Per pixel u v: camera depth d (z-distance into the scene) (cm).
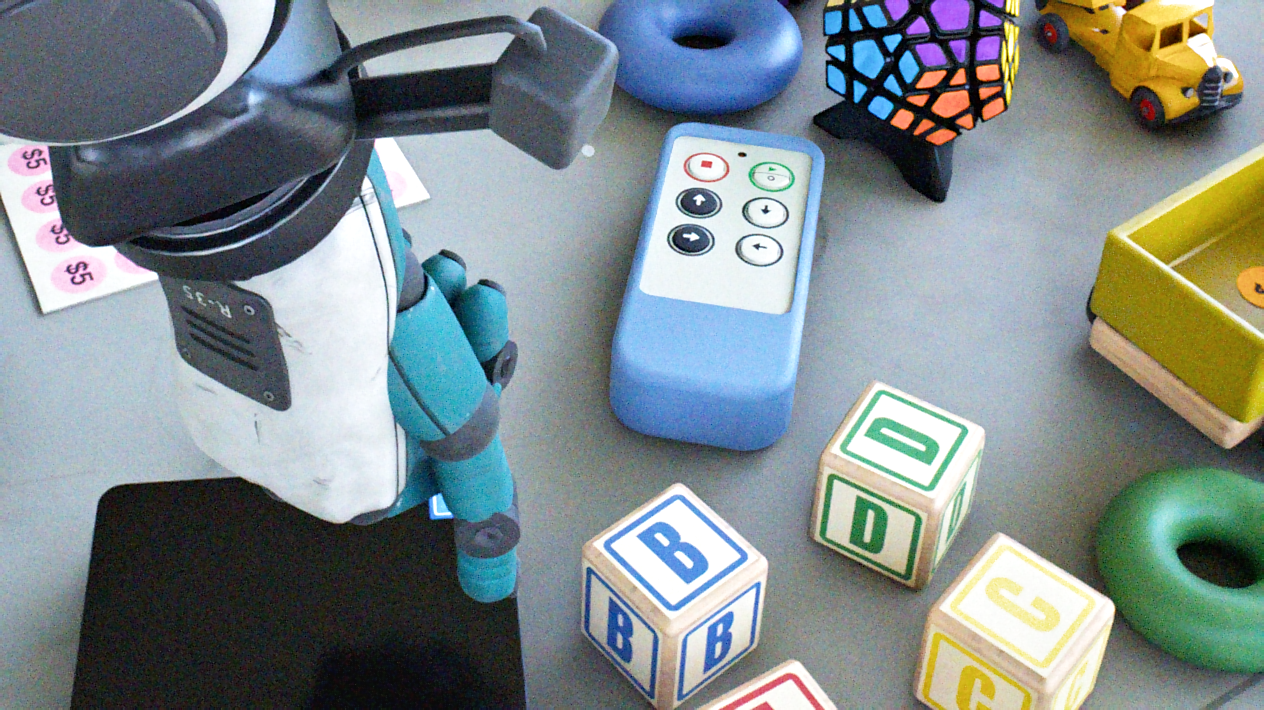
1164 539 57.7
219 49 31.7
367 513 45.6
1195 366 61.1
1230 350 59.6
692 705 55.2
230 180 35.9
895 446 58.2
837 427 64.1
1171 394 62.4
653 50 77.6
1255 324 63.4
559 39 33.6
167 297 43.2
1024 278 70.3
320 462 44.0
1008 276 70.4
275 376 42.5
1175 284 60.6
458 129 36.2
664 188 69.7
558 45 33.6
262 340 41.6
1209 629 55.2
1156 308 61.7
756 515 60.9
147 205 35.8
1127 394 65.6
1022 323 68.4
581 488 61.7
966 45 70.3
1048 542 60.3
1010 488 62.1
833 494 58.3
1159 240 64.3
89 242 36.4
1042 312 68.9
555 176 74.6
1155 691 55.9
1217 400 60.8
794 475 62.3
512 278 69.8
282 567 54.7
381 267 41.6
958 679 53.5
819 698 50.8
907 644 57.0
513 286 69.4
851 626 57.5
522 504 61.1
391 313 42.5
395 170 74.5
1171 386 62.3
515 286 69.4
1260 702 55.6
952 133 72.9
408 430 44.6
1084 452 63.4
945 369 66.4
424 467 47.4
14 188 73.1
